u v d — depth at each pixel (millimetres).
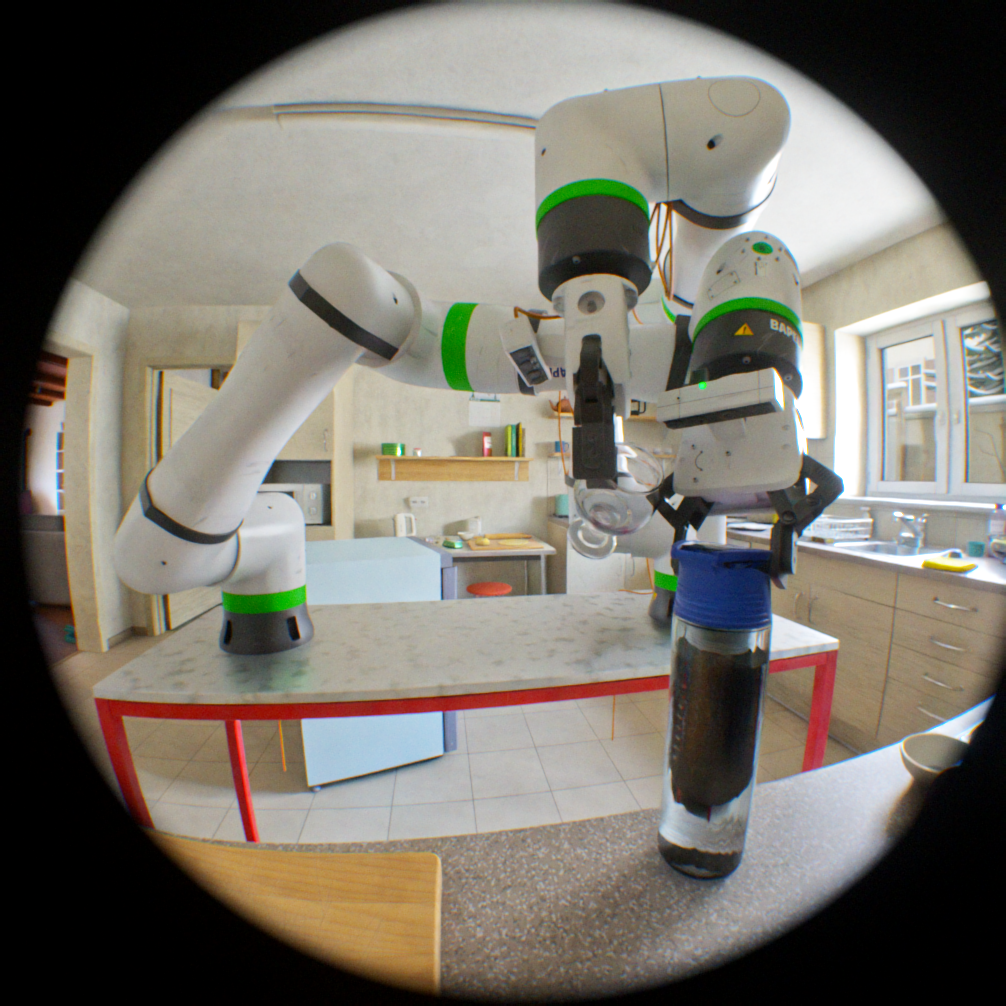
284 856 288
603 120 336
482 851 334
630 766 1766
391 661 655
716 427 347
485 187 1810
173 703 514
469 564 3425
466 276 2706
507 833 355
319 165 1604
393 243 2277
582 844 342
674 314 679
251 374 440
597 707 2269
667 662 658
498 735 2006
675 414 340
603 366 329
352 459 3187
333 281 417
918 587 1460
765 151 324
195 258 2258
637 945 244
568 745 1928
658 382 543
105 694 489
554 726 2087
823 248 2161
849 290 2330
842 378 2482
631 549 864
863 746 1699
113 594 2772
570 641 747
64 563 3214
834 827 333
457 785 1644
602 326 325
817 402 2534
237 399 448
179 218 1835
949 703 1285
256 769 1647
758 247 402
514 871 314
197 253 2204
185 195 1662
